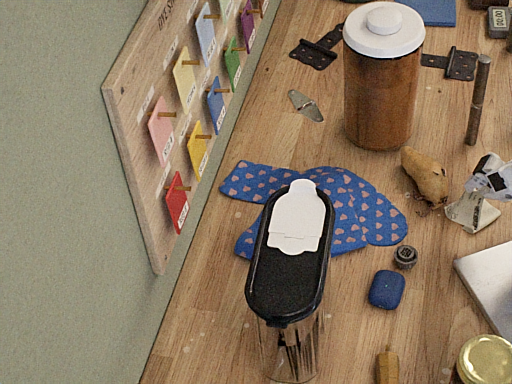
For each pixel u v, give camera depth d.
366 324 1.149
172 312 1.187
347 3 1.668
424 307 1.161
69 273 0.851
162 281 1.163
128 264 1.019
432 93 1.465
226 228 1.287
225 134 1.400
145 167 0.986
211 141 1.258
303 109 1.459
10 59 0.681
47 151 0.768
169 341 1.154
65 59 0.780
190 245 1.278
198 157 1.143
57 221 0.808
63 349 0.860
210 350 1.139
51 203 0.790
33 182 0.748
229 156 1.395
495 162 1.096
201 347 1.143
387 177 1.336
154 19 0.951
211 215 1.308
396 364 1.072
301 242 1.029
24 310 0.763
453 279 1.190
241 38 1.356
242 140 1.419
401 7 1.270
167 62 1.014
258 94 1.498
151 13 0.946
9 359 0.745
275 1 1.651
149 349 1.144
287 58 1.562
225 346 1.142
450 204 1.268
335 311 1.168
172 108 1.056
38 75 0.732
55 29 0.752
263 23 1.572
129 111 0.912
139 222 1.029
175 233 1.138
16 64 0.692
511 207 1.273
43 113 0.750
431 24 1.594
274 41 1.601
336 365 1.108
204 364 1.124
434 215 1.274
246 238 1.249
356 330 1.144
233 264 1.238
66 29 0.773
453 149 1.367
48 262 0.799
